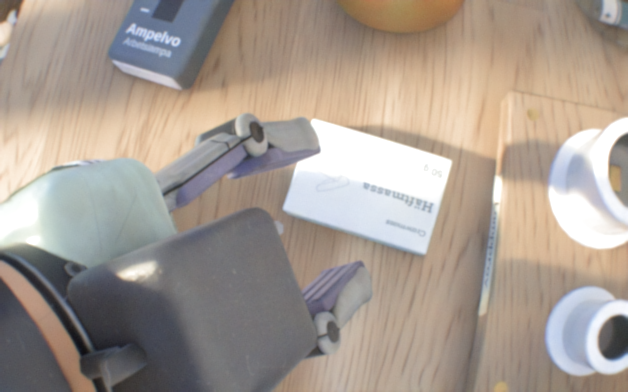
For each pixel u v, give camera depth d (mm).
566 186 199
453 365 223
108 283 62
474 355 213
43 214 71
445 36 244
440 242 231
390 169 221
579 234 200
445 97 239
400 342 226
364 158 222
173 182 112
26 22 268
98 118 254
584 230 200
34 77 262
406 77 242
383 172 221
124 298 61
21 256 68
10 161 256
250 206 240
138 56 232
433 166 219
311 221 232
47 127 256
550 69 237
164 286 58
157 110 251
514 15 242
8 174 255
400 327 227
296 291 78
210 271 62
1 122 260
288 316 74
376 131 240
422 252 215
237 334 63
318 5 251
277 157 152
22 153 256
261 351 66
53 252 72
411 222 217
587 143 187
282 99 246
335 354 228
